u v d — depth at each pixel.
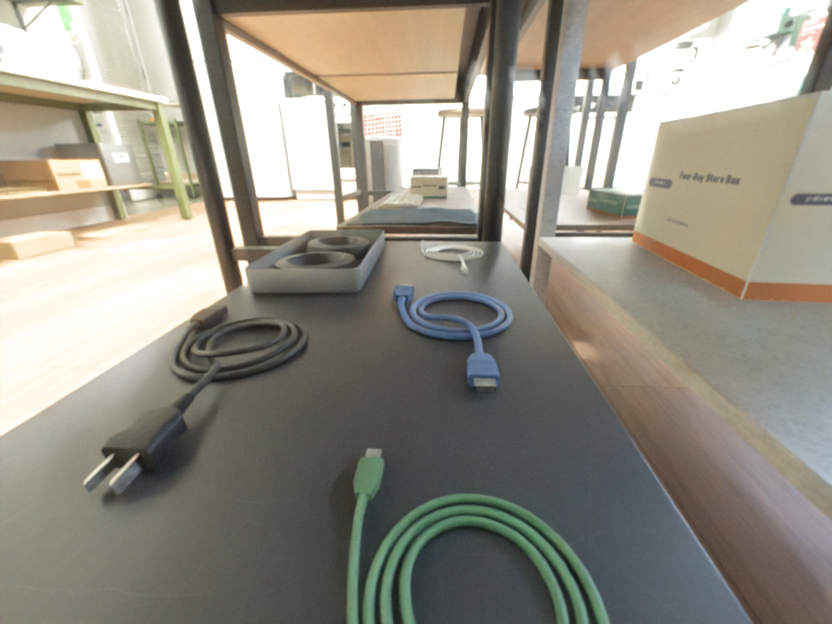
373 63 1.022
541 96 0.712
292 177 3.571
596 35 1.146
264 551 0.136
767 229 0.362
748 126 0.393
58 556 0.135
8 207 1.934
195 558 0.134
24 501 0.157
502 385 0.233
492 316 0.334
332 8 0.608
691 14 0.983
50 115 2.131
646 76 3.276
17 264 1.460
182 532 0.143
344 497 0.157
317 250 0.504
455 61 1.010
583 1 0.558
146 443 0.167
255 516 0.149
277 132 3.329
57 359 0.754
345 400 0.220
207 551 0.136
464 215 0.890
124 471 0.158
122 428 0.199
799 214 0.351
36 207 2.067
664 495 0.157
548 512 0.150
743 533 0.393
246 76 3.148
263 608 0.119
